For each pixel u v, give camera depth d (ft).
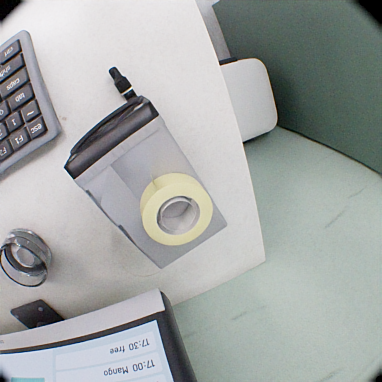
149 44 0.661
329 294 0.982
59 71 0.610
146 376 0.451
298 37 1.575
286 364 0.786
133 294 1.140
